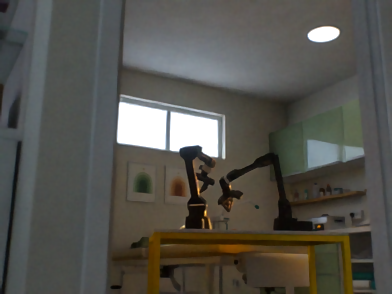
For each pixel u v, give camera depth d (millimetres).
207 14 3961
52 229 986
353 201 4930
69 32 1106
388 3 1797
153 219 4807
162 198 4911
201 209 2404
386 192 1592
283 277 2663
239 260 2594
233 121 5610
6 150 1180
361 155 4495
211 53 4667
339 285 4275
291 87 5512
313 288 2622
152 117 5177
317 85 5449
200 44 4484
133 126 5036
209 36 4330
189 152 2349
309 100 5739
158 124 5196
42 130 1022
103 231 1028
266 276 2606
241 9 3883
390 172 1589
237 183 5437
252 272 2566
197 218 2227
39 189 991
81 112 1076
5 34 1874
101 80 1106
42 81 1070
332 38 4339
